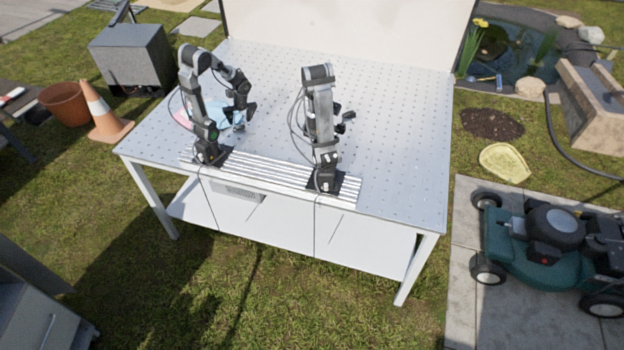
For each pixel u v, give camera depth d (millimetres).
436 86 1747
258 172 1290
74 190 2263
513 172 2365
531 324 1681
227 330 1663
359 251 1698
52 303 1327
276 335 1635
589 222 1806
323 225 1802
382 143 1461
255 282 1829
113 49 2614
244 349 1606
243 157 1344
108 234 2028
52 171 2361
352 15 1778
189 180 2017
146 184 1616
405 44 1805
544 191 2238
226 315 1704
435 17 1663
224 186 1874
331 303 1741
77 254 1943
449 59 1793
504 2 4361
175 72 3126
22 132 2660
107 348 1609
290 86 1749
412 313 1717
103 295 1782
